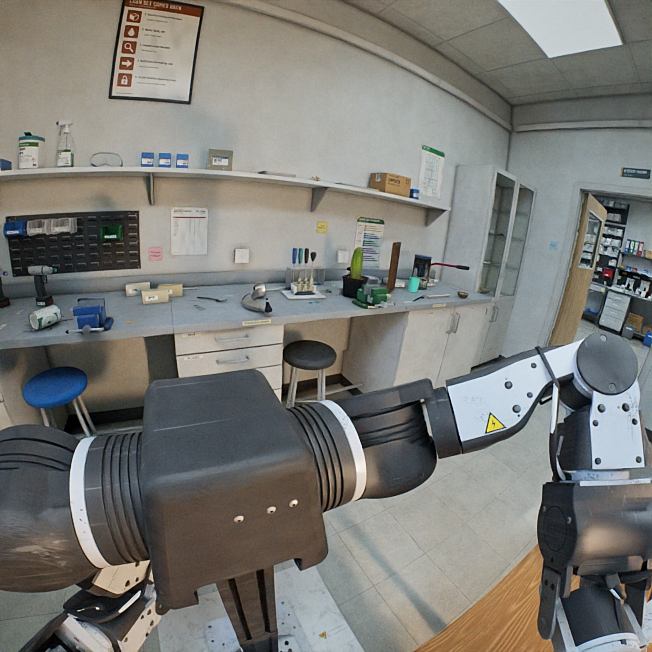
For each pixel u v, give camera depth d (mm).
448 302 1914
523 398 218
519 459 1697
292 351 1627
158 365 1697
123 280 1477
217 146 1513
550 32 1299
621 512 144
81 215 1265
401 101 1969
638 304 4723
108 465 151
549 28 1266
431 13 1478
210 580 162
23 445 139
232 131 1521
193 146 1449
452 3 1329
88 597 184
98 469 147
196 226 1610
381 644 728
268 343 1373
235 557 164
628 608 119
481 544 1129
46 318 901
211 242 1688
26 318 971
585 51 1336
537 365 225
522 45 1556
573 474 189
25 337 821
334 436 219
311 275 1948
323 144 1814
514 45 1588
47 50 875
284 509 167
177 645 420
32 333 859
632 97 1570
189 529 138
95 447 161
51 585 114
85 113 1102
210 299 1479
